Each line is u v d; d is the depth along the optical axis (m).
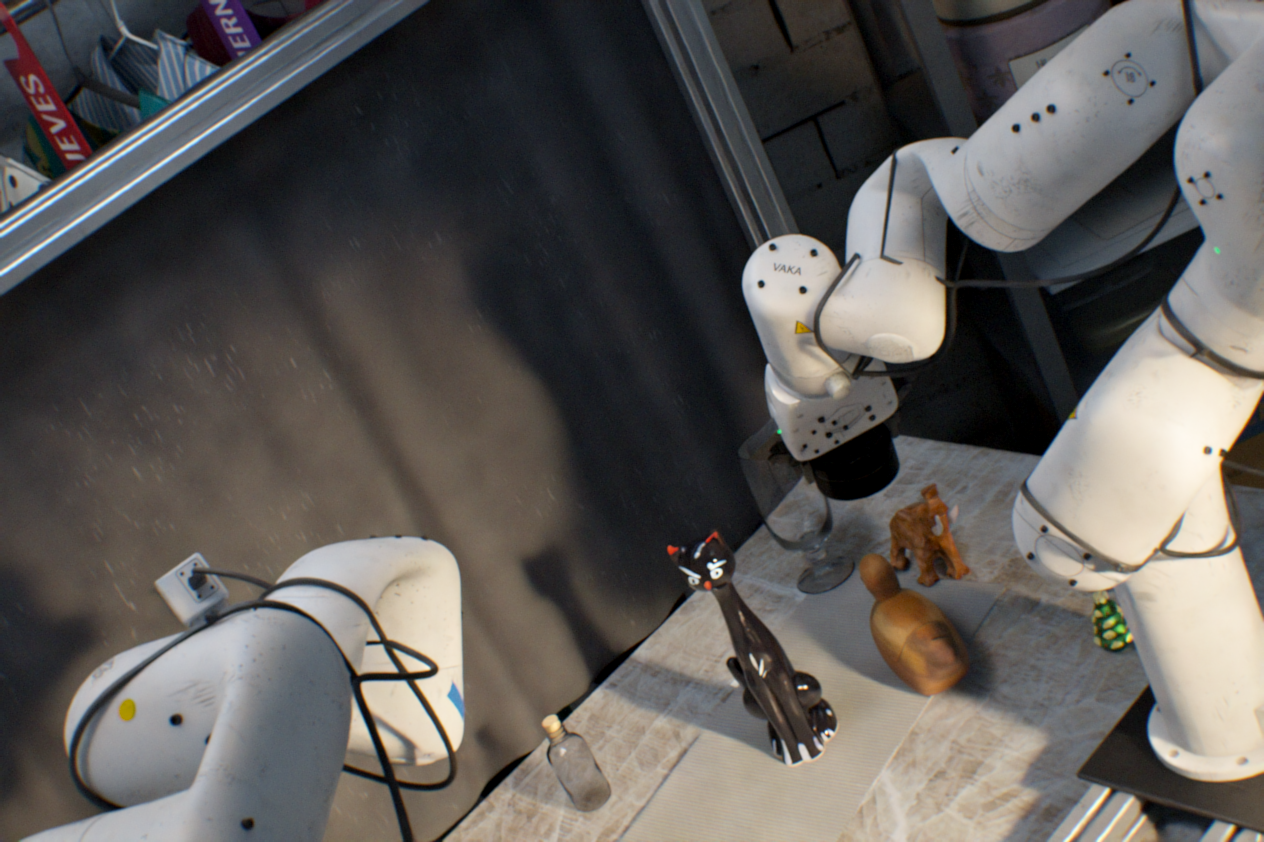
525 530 1.948
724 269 2.080
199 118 1.618
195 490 1.708
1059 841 1.507
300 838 0.906
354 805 1.854
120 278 1.639
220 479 1.718
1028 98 1.258
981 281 1.454
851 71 2.971
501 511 1.923
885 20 2.945
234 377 1.720
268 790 0.896
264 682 0.931
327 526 1.797
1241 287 1.199
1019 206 1.297
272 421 1.750
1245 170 1.130
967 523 1.983
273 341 1.741
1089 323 2.773
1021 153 1.268
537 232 1.929
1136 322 2.743
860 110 3.000
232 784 0.882
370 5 1.713
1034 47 2.528
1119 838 1.517
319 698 0.956
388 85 1.792
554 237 1.942
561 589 1.986
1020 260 2.597
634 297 2.004
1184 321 1.262
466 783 1.923
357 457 1.803
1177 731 1.501
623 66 1.963
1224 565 1.415
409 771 1.877
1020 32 2.519
